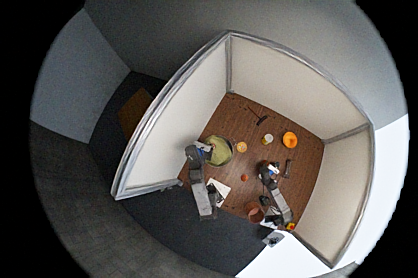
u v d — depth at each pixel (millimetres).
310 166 879
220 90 983
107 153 1981
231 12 532
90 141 2167
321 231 399
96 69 1549
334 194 505
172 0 477
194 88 590
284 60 531
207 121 1061
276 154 949
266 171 663
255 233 1380
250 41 503
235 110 1098
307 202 776
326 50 393
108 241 579
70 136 1340
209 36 866
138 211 1575
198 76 562
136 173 421
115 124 2193
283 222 456
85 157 1626
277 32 536
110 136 2109
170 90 380
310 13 238
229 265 1171
